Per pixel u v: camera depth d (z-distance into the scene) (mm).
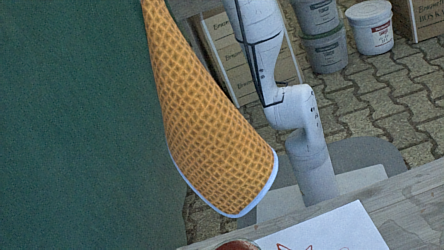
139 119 1428
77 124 978
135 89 1499
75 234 775
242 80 2096
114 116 1212
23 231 648
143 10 305
